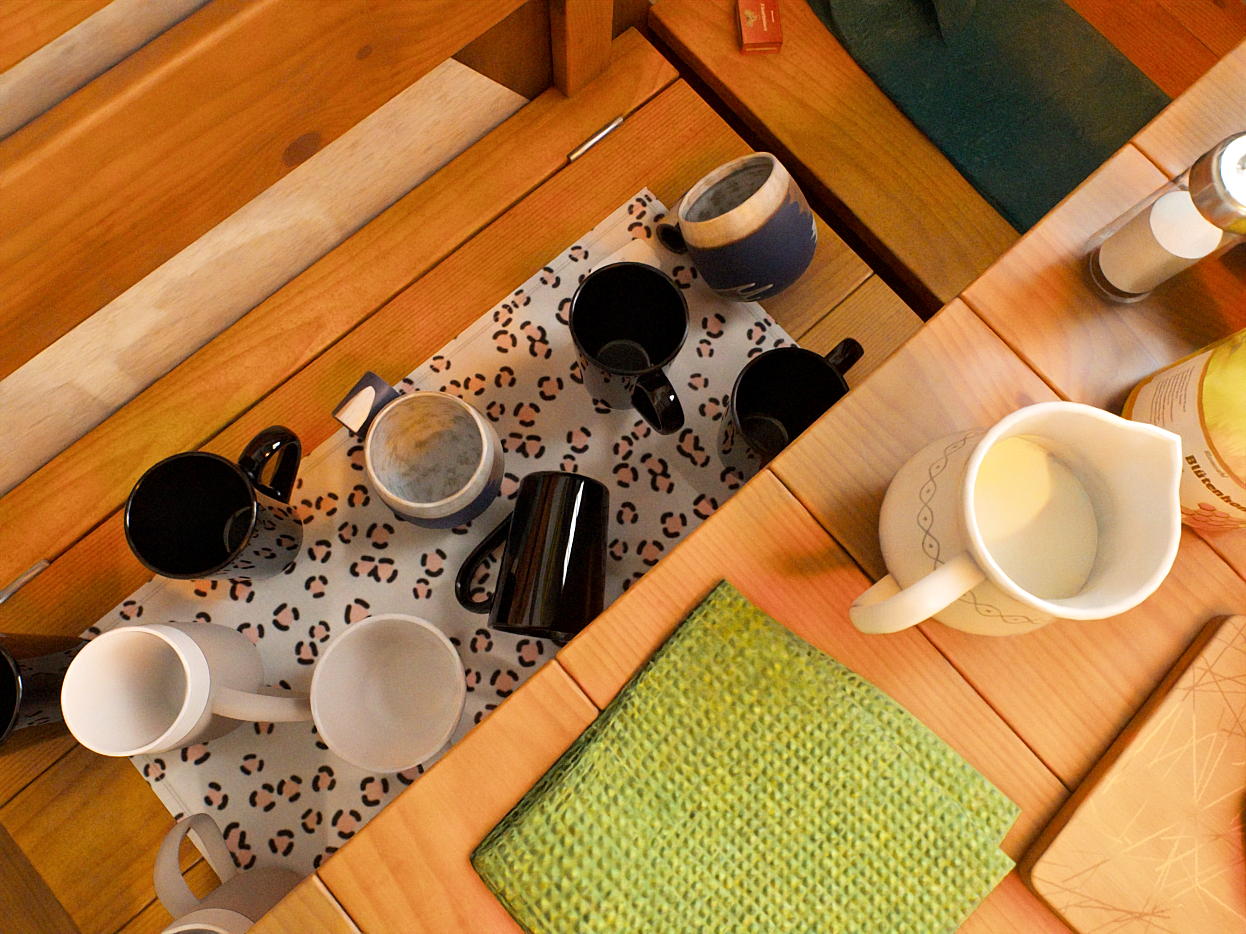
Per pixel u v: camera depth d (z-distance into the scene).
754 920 0.303
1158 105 0.715
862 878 0.307
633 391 0.579
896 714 0.322
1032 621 0.275
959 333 0.360
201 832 0.553
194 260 0.569
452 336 0.655
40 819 0.572
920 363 0.357
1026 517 0.294
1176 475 0.255
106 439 0.627
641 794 0.308
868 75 0.716
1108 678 0.333
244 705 0.502
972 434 0.288
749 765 0.313
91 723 0.491
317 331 0.651
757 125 0.714
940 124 0.706
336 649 0.526
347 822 0.579
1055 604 0.249
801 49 0.720
